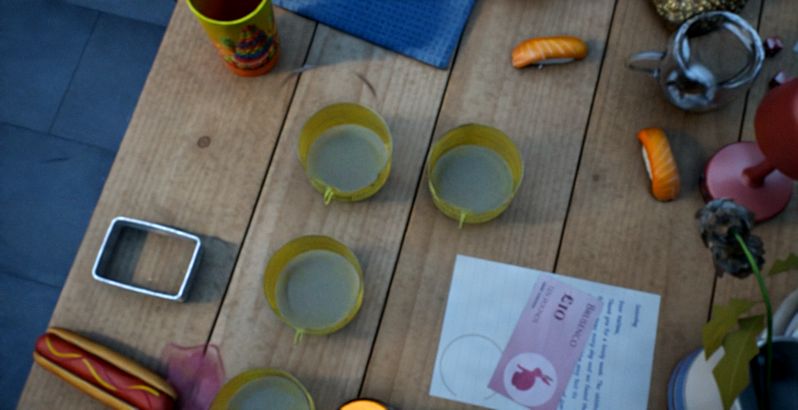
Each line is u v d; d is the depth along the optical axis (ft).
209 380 2.572
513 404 2.558
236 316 2.632
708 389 2.319
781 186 2.692
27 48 5.624
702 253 2.707
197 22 2.936
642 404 2.563
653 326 2.633
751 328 2.035
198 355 2.594
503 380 2.577
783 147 2.202
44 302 5.120
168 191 2.752
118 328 2.618
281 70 2.886
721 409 2.258
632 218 2.740
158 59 2.893
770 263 2.699
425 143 2.812
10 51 5.617
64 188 5.337
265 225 2.721
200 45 2.910
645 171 2.788
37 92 5.530
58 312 2.631
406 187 2.765
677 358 2.607
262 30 2.609
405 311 2.642
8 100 5.512
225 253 2.692
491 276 2.675
